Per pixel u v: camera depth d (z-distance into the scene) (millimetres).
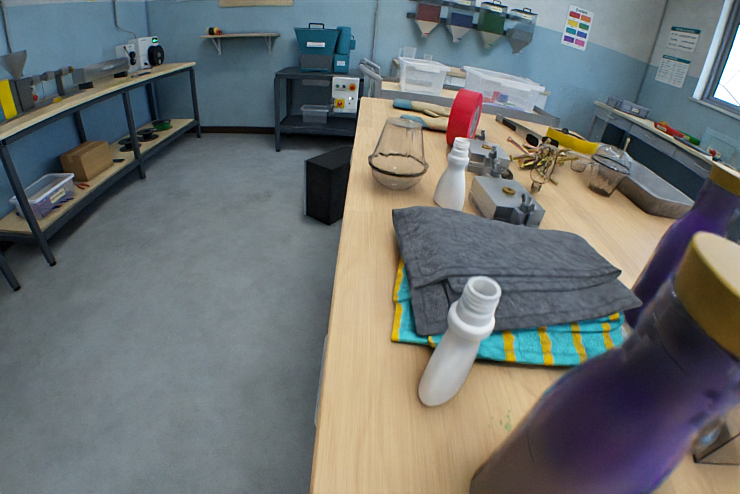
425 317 302
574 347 291
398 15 2751
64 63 1822
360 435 230
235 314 1461
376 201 517
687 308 76
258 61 3024
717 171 225
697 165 1796
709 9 1833
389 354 293
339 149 2156
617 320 300
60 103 1492
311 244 1937
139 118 2974
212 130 3458
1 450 751
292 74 2637
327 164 1932
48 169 1913
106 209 2067
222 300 1519
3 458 733
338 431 231
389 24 2808
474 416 248
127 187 2345
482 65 3009
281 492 894
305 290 1632
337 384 264
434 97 1228
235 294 1560
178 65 2664
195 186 2412
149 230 1908
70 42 1813
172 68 2495
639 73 2850
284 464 968
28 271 1481
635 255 474
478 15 2705
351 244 421
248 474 924
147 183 2415
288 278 1689
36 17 1430
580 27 2654
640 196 637
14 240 1429
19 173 1646
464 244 358
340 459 214
